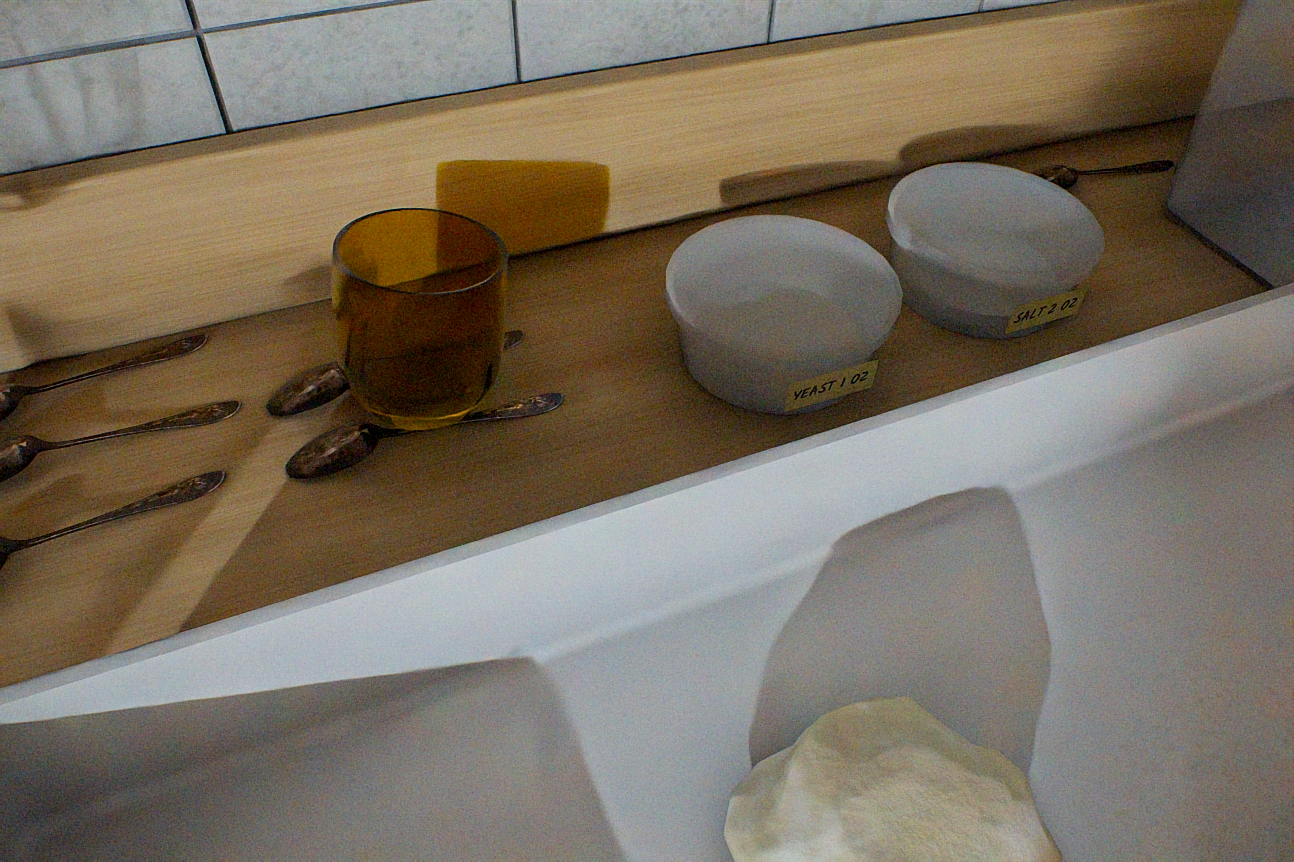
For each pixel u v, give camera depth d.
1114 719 0.351
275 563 0.403
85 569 0.397
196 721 0.309
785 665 0.365
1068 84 0.632
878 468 0.375
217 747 0.324
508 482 0.437
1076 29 0.600
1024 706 0.355
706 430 0.464
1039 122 0.647
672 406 0.475
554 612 0.351
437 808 0.323
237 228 0.476
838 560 0.400
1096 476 0.437
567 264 0.556
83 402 0.468
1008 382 0.373
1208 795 0.331
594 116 0.512
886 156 0.614
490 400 0.475
